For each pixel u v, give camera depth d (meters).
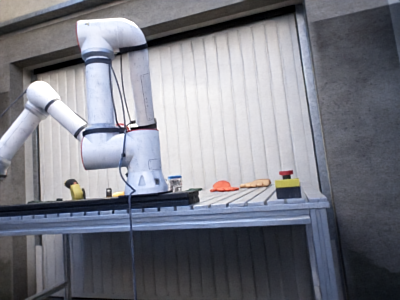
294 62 2.320
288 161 2.264
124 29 1.131
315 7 2.054
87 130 1.078
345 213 1.883
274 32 2.387
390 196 1.815
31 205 1.176
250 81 2.412
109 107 1.110
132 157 1.066
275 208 0.892
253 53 2.434
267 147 2.322
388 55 1.888
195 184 2.477
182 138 2.551
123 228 1.046
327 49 2.005
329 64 1.992
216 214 0.953
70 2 2.594
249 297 2.263
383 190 1.829
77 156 2.877
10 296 2.647
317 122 2.207
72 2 2.587
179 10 2.380
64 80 3.006
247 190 1.597
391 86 1.867
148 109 1.275
